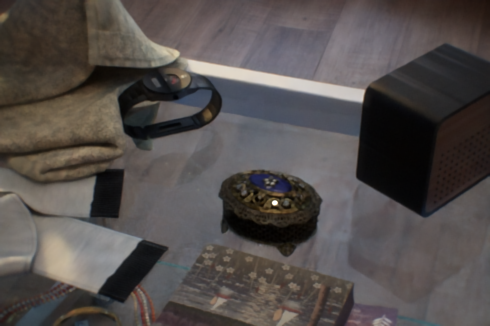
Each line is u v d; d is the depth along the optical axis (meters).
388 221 2.075
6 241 0.720
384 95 0.715
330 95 0.887
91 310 1.036
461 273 1.951
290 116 0.915
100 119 0.785
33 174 0.771
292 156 2.256
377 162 0.750
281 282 0.666
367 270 1.956
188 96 0.938
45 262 0.709
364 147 0.753
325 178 2.191
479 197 2.140
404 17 2.777
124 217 2.083
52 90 0.843
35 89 0.836
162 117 2.380
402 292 1.908
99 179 0.786
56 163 0.771
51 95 0.840
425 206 0.740
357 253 1.995
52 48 0.837
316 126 0.913
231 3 2.841
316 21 2.759
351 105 0.885
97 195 0.769
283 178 0.723
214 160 2.243
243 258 0.684
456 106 0.699
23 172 0.782
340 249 2.004
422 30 2.718
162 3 2.839
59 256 0.714
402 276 1.943
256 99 0.914
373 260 1.979
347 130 0.904
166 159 2.245
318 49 2.638
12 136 0.792
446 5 2.831
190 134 2.324
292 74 2.538
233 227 0.724
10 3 2.828
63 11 0.802
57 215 0.748
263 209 0.701
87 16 0.775
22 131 0.795
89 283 0.692
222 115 2.388
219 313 0.643
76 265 0.706
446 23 2.749
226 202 0.716
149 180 2.183
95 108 0.795
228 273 0.672
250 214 0.702
